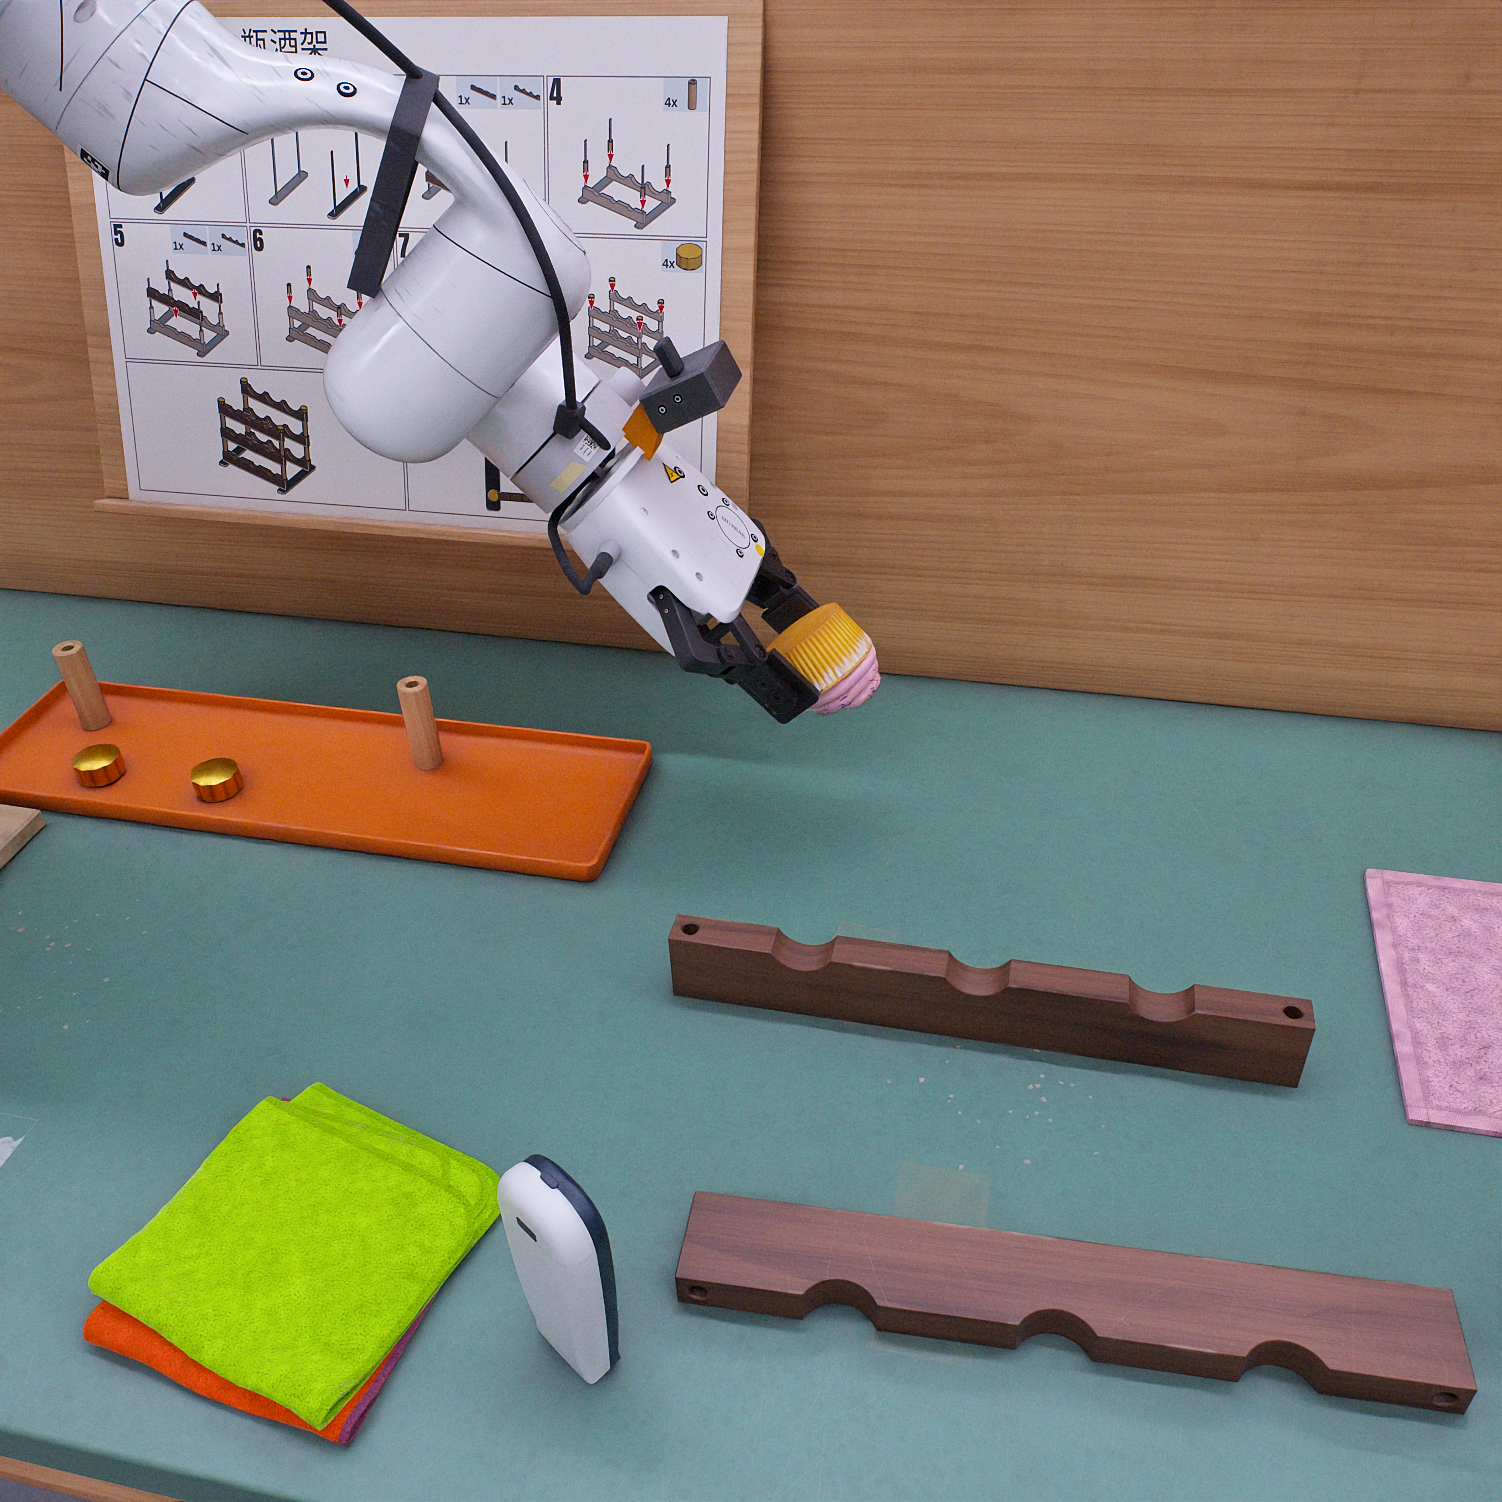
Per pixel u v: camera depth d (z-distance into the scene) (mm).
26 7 534
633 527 724
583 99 793
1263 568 890
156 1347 587
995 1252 599
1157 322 813
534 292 620
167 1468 558
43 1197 665
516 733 942
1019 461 884
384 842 851
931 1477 543
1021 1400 567
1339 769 897
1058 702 969
